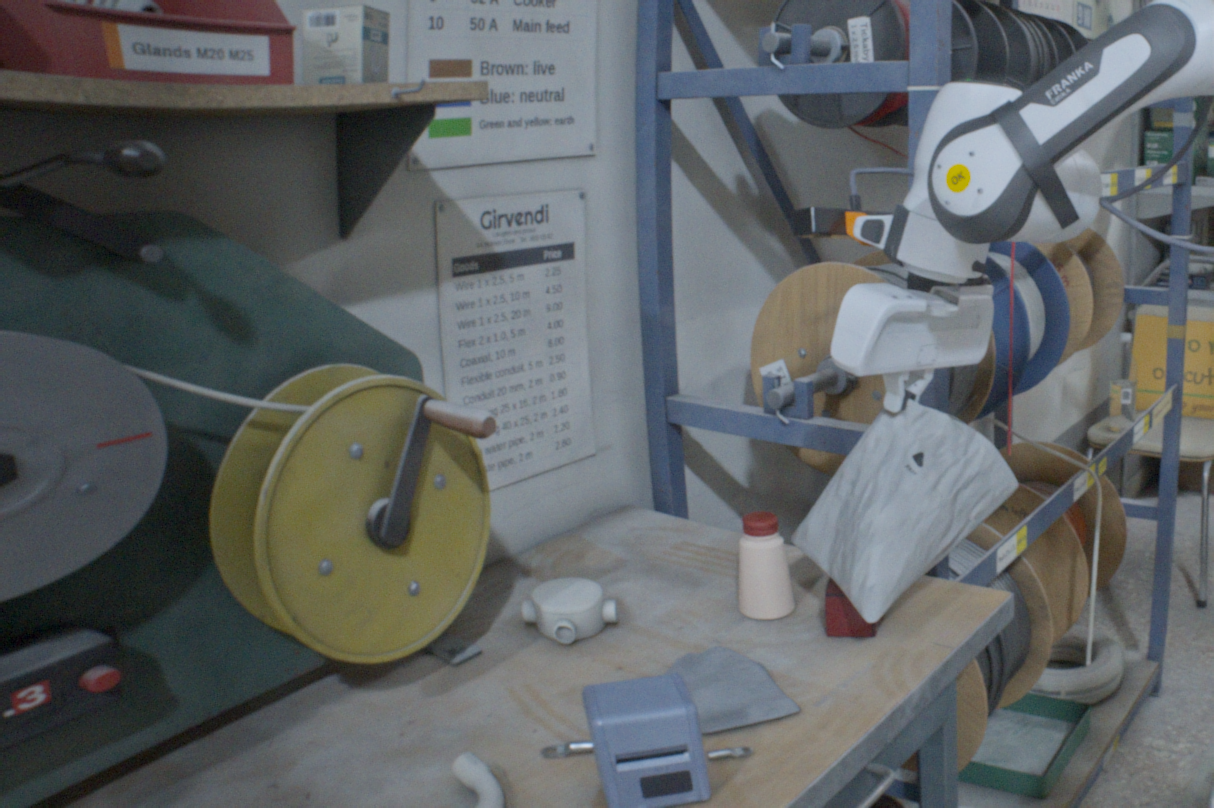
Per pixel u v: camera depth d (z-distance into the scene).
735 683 0.911
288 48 0.664
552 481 1.250
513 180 1.156
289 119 0.852
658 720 0.709
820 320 1.412
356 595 0.739
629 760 0.704
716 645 1.008
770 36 1.201
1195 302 3.475
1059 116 0.812
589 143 1.267
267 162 0.835
